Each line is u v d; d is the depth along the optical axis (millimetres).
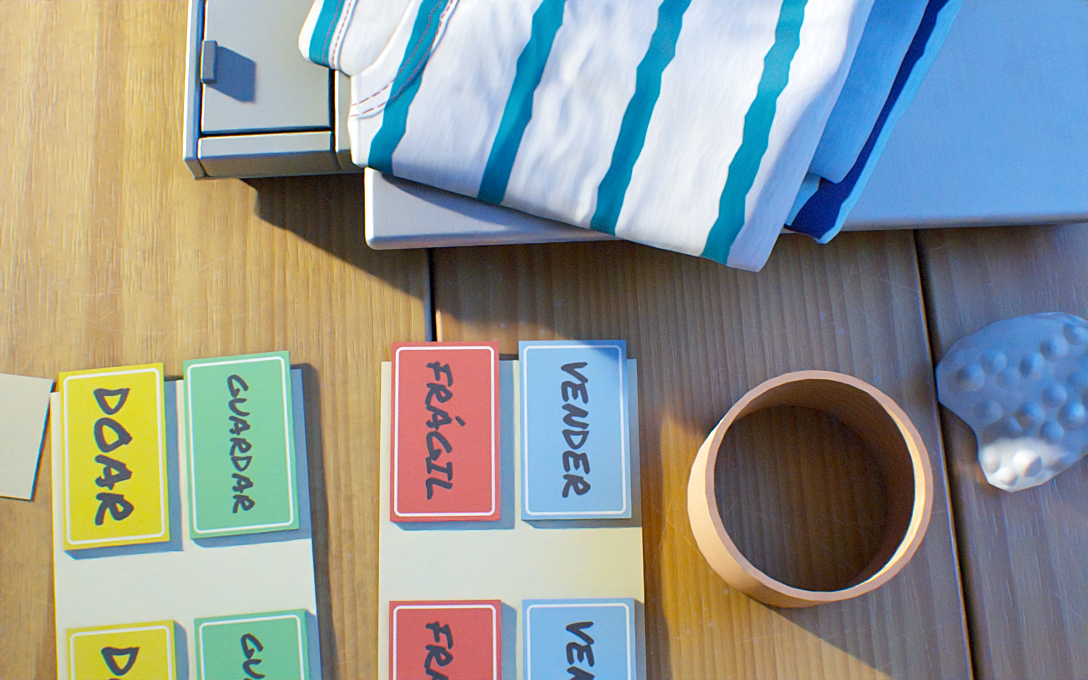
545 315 515
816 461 504
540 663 479
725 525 497
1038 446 487
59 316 510
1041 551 497
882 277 523
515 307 516
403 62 486
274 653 477
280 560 487
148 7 544
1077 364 486
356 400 505
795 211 483
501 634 483
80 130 530
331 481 497
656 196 475
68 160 526
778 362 513
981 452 502
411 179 487
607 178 477
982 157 501
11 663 476
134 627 478
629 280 520
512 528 493
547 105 480
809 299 520
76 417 497
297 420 500
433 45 484
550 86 479
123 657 475
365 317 513
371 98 486
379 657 479
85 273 514
